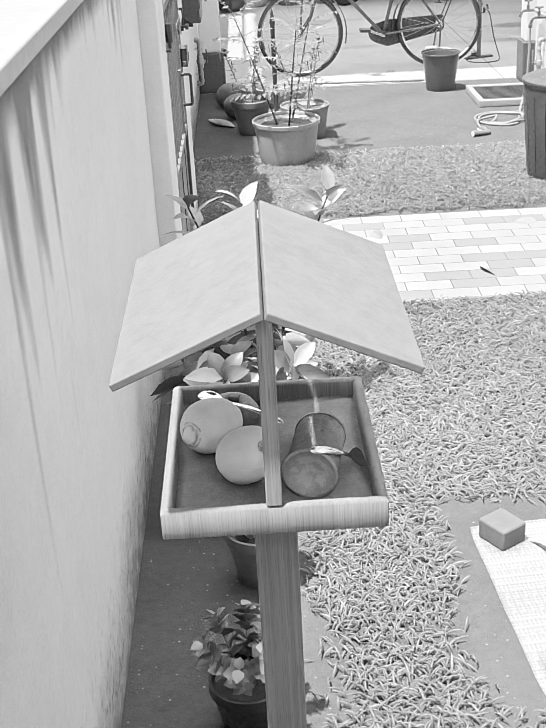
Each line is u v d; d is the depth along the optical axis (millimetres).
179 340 1254
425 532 3154
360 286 1404
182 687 2641
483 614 2828
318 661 2701
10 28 1929
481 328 4322
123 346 1324
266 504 1355
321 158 6600
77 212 2354
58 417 2010
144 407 3419
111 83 3052
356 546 3120
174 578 3028
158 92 4004
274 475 1336
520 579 2943
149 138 4077
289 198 5909
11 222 1711
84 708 2086
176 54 4970
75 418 2187
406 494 3293
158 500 3381
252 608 2461
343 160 6539
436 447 3573
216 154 6849
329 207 5743
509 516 3100
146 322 1356
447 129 7128
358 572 3012
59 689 1866
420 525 3166
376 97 8024
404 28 8674
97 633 2290
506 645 2718
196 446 1491
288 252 1414
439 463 3457
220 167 6560
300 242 1468
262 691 2446
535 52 7785
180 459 1517
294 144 6407
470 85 8018
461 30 10339
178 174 4552
